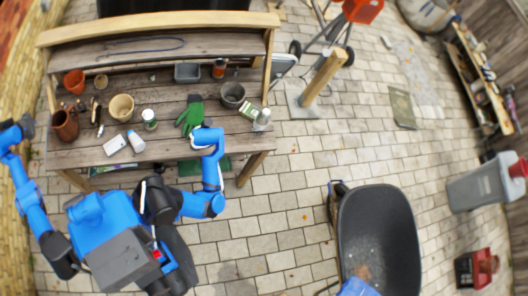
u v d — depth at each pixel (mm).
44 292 1415
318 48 3057
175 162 1897
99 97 1239
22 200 678
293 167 2465
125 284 718
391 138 2940
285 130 2562
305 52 2793
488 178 2343
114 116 1137
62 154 1085
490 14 3056
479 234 2980
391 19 3859
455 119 3519
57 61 972
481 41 3391
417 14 3689
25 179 712
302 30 3086
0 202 1173
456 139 3373
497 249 3041
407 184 2808
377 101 3061
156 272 998
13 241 1261
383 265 1953
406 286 1770
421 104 3328
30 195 712
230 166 1992
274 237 2208
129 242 721
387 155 2842
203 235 2045
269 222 2238
